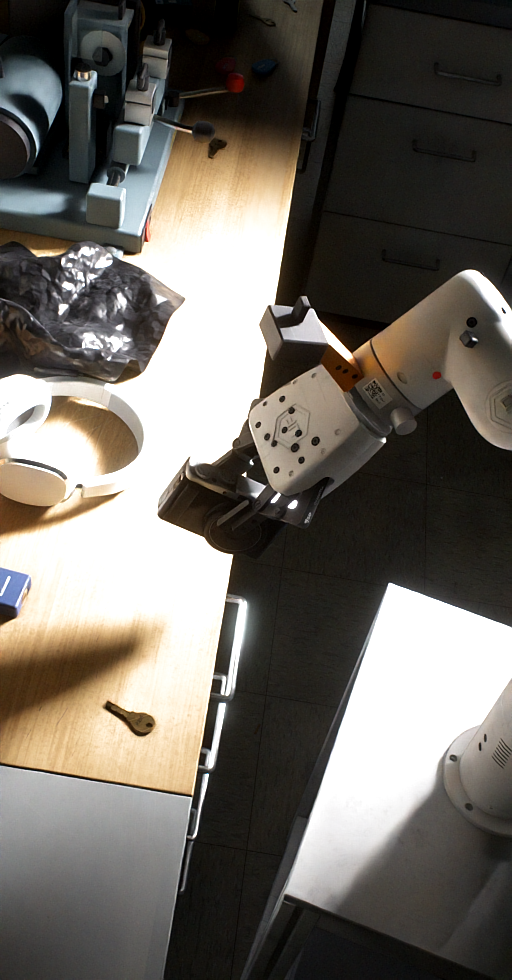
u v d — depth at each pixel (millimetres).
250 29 1816
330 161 2399
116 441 1179
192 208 1471
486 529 2364
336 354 844
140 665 1005
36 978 819
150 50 1412
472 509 2396
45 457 1057
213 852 1816
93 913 855
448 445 2514
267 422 943
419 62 2109
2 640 1001
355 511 2345
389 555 2279
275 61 1758
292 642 2106
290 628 2127
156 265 1382
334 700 2036
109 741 951
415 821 1097
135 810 914
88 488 1085
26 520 1094
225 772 1912
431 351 855
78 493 1126
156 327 1281
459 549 2316
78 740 948
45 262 1283
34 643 1004
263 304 1362
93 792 919
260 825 1858
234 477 973
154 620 1038
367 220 2403
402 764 1136
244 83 1581
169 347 1287
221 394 1248
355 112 2206
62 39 1500
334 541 2283
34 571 1055
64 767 930
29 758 931
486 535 2352
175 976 1681
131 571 1071
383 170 2301
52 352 1158
